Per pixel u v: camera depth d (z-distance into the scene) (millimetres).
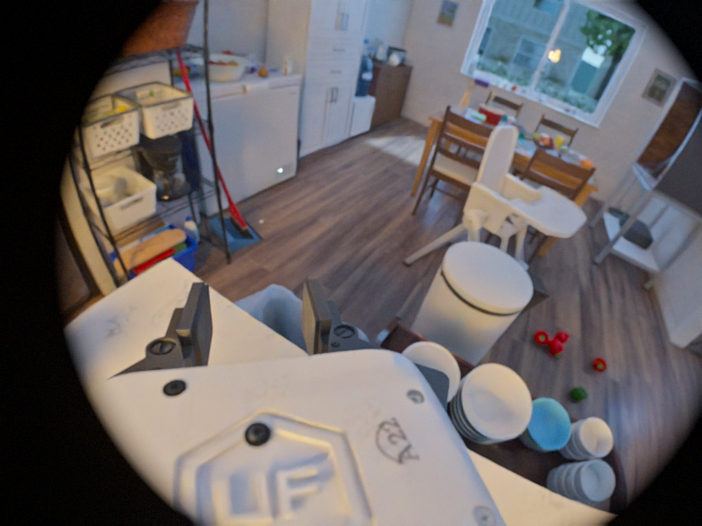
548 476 661
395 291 1851
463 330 1081
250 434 62
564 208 1551
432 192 2866
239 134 1820
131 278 1140
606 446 627
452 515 55
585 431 677
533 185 3855
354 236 2161
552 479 633
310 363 87
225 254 1643
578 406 1522
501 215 1514
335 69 2552
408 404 81
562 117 3805
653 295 2579
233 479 53
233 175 1939
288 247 1913
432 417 79
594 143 3795
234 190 2010
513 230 1619
